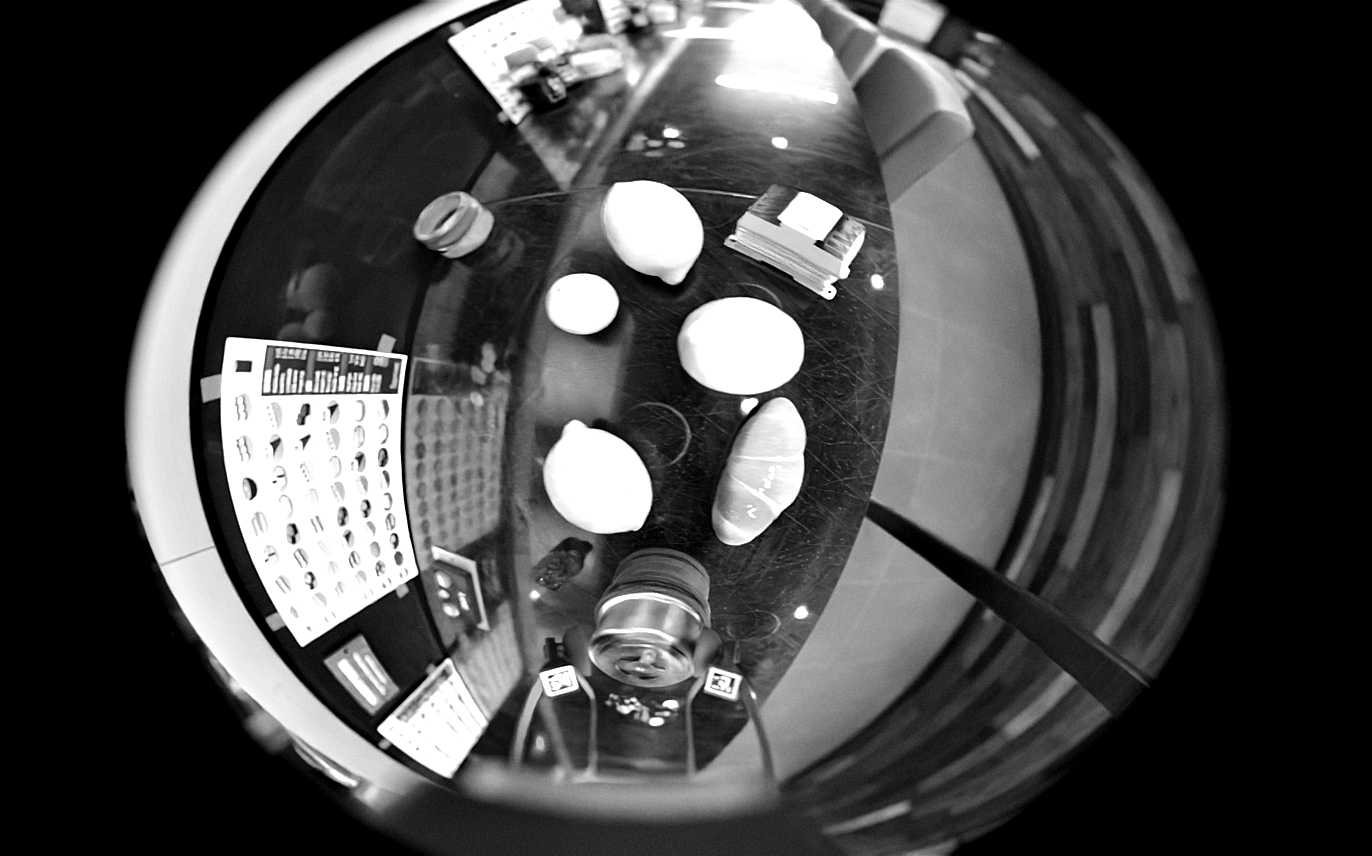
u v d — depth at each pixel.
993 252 0.792
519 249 0.249
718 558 0.265
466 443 0.273
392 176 0.132
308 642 0.094
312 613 0.115
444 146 0.162
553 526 0.274
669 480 0.261
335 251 0.125
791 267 0.219
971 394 0.891
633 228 0.174
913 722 0.788
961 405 0.900
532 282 0.252
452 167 0.197
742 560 0.264
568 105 0.219
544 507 0.272
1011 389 0.866
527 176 0.239
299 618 0.096
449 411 0.271
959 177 0.739
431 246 0.205
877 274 0.229
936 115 0.108
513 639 0.299
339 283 0.148
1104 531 0.367
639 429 0.258
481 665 0.316
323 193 0.073
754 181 0.226
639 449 0.260
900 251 0.857
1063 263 0.523
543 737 0.342
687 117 0.217
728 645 0.149
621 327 0.251
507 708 0.332
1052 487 0.724
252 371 0.079
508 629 0.297
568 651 0.137
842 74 0.171
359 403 0.210
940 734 0.547
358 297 0.178
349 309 0.172
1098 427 0.490
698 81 0.202
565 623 0.287
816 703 1.088
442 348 0.265
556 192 0.241
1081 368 0.577
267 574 0.078
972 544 0.945
